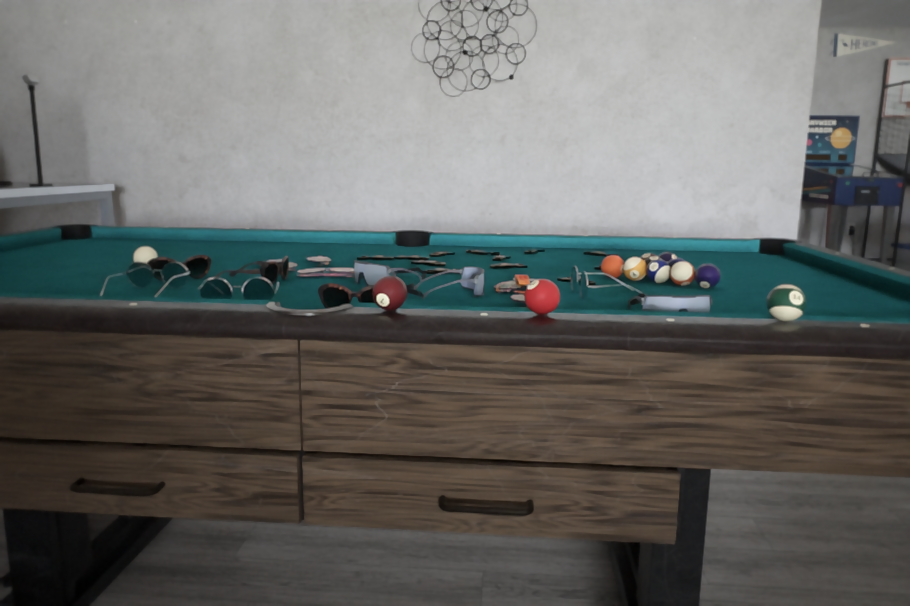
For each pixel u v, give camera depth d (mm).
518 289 1602
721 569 1852
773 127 3256
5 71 3503
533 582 1785
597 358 1103
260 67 3396
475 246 2397
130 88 3467
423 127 3386
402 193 3454
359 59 3351
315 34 3346
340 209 3495
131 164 3539
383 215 3483
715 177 3319
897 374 1069
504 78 3313
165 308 1166
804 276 1837
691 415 1107
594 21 3233
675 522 1128
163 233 2461
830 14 6366
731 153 3293
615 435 1124
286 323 1125
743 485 2338
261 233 2428
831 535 2029
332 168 3460
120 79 3463
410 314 1140
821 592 1758
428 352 1123
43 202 2877
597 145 3336
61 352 1176
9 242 2163
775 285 1695
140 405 1182
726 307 1429
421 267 1913
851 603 1715
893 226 7234
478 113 3353
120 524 1884
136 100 3476
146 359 1166
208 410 1174
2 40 3475
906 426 1083
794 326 1089
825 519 2120
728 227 3357
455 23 3242
